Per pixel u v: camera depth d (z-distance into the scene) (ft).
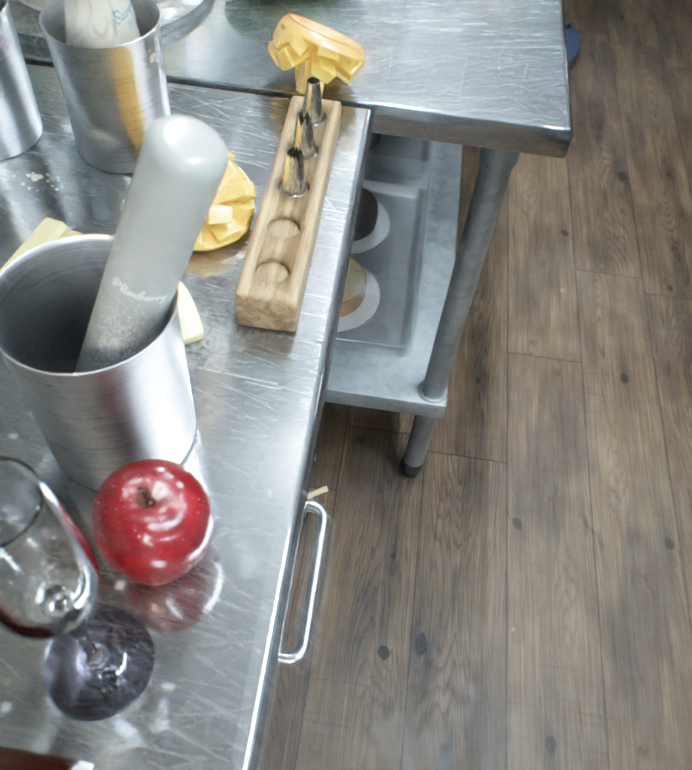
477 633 4.722
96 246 1.626
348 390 4.529
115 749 1.487
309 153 2.358
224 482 1.838
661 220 7.065
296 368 2.049
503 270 6.566
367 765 4.256
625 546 5.123
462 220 6.905
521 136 2.792
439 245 5.290
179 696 1.551
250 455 1.885
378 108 2.778
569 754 4.350
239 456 1.882
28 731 1.497
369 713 4.415
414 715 4.423
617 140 7.739
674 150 7.698
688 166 7.560
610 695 4.553
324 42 2.496
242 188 2.248
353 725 4.372
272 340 2.100
